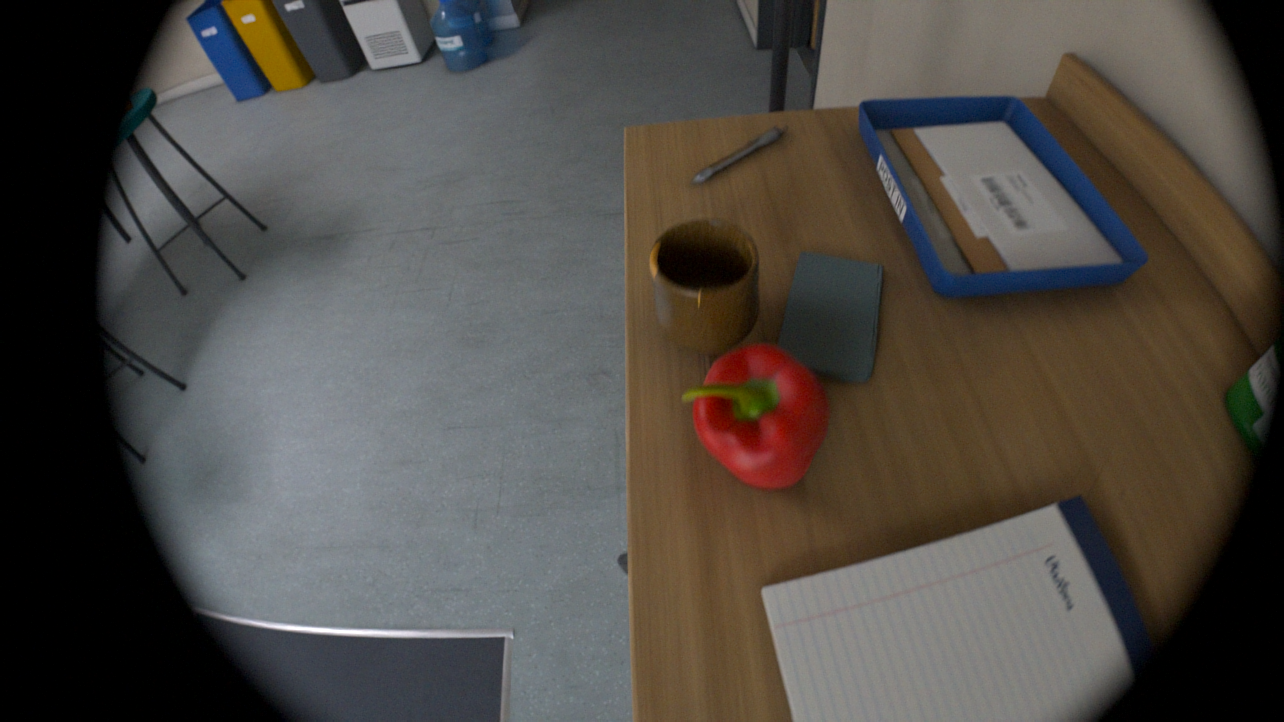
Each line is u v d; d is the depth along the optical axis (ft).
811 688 0.804
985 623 0.843
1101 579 0.862
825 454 1.111
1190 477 0.995
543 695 3.108
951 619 0.854
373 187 6.734
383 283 5.567
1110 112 1.666
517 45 9.275
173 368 4.939
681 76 8.110
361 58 9.367
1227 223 1.253
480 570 3.641
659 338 1.331
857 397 1.194
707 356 1.288
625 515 3.869
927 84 3.179
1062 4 1.916
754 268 1.090
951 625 0.848
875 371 1.235
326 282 5.633
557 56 8.847
